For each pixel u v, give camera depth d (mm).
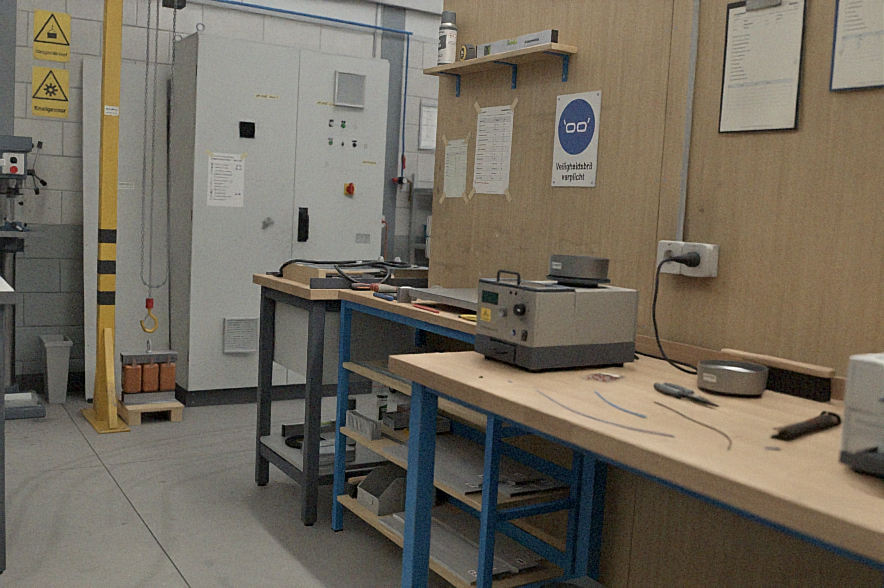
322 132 5125
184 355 4911
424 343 3287
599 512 2418
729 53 2081
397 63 6029
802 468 1291
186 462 3890
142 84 5110
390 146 6073
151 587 2623
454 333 2486
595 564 2434
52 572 2678
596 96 2500
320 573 2803
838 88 1838
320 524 3235
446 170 3194
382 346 3319
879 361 1244
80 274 5067
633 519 2390
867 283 1798
